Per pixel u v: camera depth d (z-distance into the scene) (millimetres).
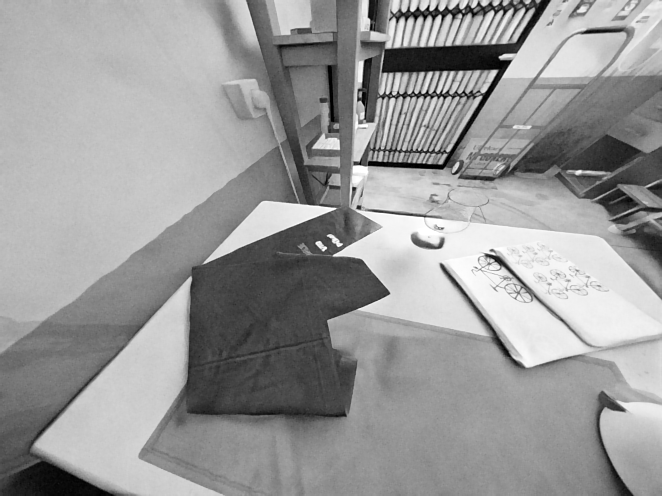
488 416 173
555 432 165
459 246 318
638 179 1361
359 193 995
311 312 243
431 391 187
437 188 1796
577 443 160
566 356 197
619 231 1284
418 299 255
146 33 231
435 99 1464
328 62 373
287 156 634
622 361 199
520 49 1195
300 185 797
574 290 243
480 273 271
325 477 152
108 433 175
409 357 208
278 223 377
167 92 267
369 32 340
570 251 303
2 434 199
